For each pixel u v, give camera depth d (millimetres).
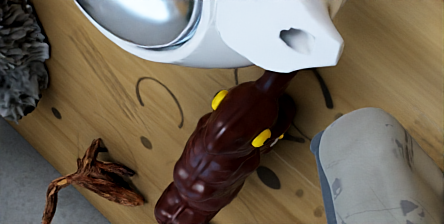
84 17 440
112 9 193
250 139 287
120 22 197
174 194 384
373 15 282
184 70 398
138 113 466
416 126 302
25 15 467
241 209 447
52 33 482
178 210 381
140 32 196
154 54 211
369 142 83
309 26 168
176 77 408
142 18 189
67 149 587
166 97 429
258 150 319
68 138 572
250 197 431
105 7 195
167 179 494
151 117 457
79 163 515
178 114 431
